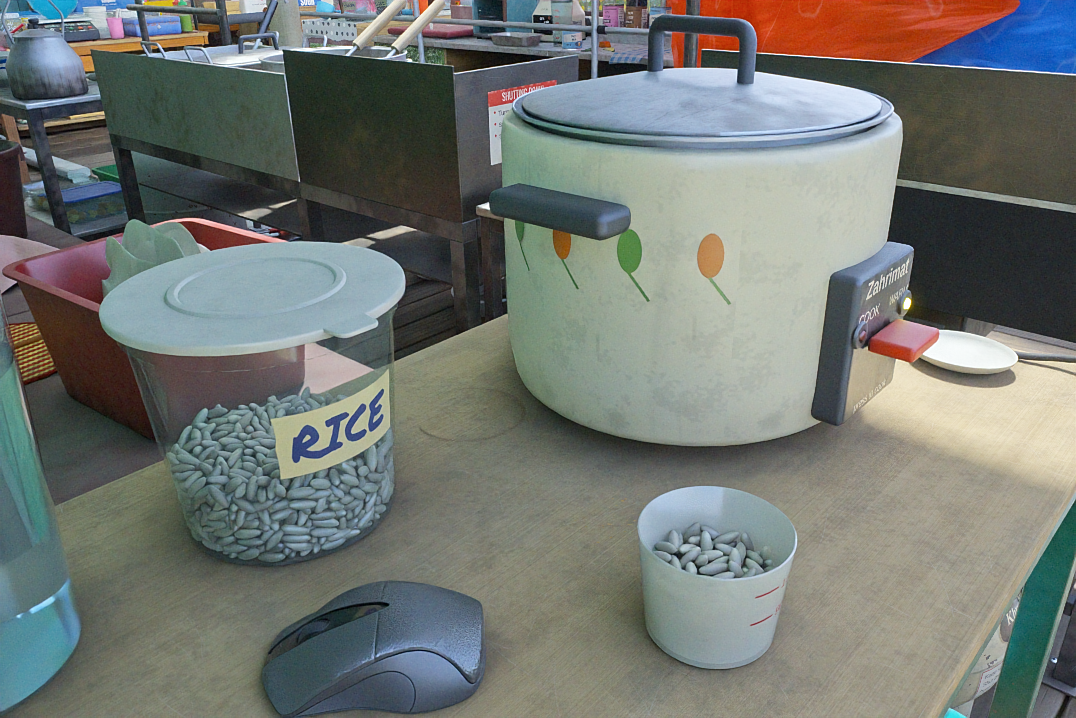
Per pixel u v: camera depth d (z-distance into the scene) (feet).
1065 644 3.576
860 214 1.700
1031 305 3.233
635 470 1.870
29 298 3.766
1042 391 2.155
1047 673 3.687
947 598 1.490
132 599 1.529
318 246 1.775
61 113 7.504
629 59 9.909
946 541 1.630
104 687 1.347
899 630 1.423
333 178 4.860
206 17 16.596
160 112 5.963
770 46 8.385
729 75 1.895
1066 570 2.380
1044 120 3.007
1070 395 2.133
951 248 3.359
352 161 4.691
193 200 6.281
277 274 1.627
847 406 1.802
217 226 4.281
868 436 1.978
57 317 3.667
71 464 3.502
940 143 3.259
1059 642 3.867
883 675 1.337
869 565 1.572
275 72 5.413
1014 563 1.569
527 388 2.080
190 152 5.866
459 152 4.126
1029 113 3.030
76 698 1.328
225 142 5.515
